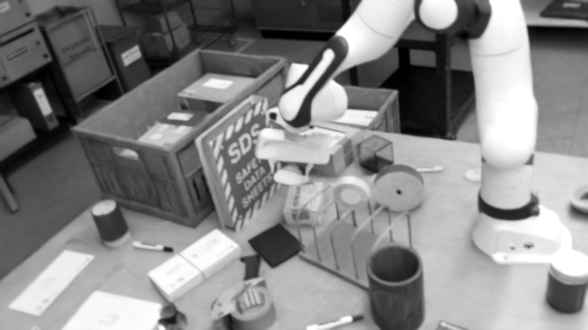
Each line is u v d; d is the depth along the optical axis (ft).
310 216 5.056
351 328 4.098
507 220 4.283
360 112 8.069
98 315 4.595
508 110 3.723
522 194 4.181
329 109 4.344
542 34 13.770
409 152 5.878
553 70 12.166
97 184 5.865
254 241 4.992
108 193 5.865
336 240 4.824
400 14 3.726
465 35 3.681
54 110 13.440
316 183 5.361
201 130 5.169
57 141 12.979
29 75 11.336
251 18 18.219
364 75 13.426
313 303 4.349
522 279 4.242
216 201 5.133
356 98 8.138
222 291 4.608
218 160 4.773
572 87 11.447
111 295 4.771
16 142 11.523
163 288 4.614
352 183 4.264
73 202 10.730
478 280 4.296
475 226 4.681
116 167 5.489
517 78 3.675
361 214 5.150
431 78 11.363
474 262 4.455
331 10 14.821
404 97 10.876
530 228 4.281
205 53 6.738
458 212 4.976
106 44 12.891
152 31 14.855
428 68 11.762
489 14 3.491
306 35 15.801
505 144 3.693
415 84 11.255
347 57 3.916
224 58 6.616
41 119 12.035
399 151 5.923
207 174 4.953
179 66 6.565
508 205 4.224
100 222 5.150
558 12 12.357
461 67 12.969
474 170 5.410
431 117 10.097
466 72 11.342
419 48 9.197
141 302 4.645
